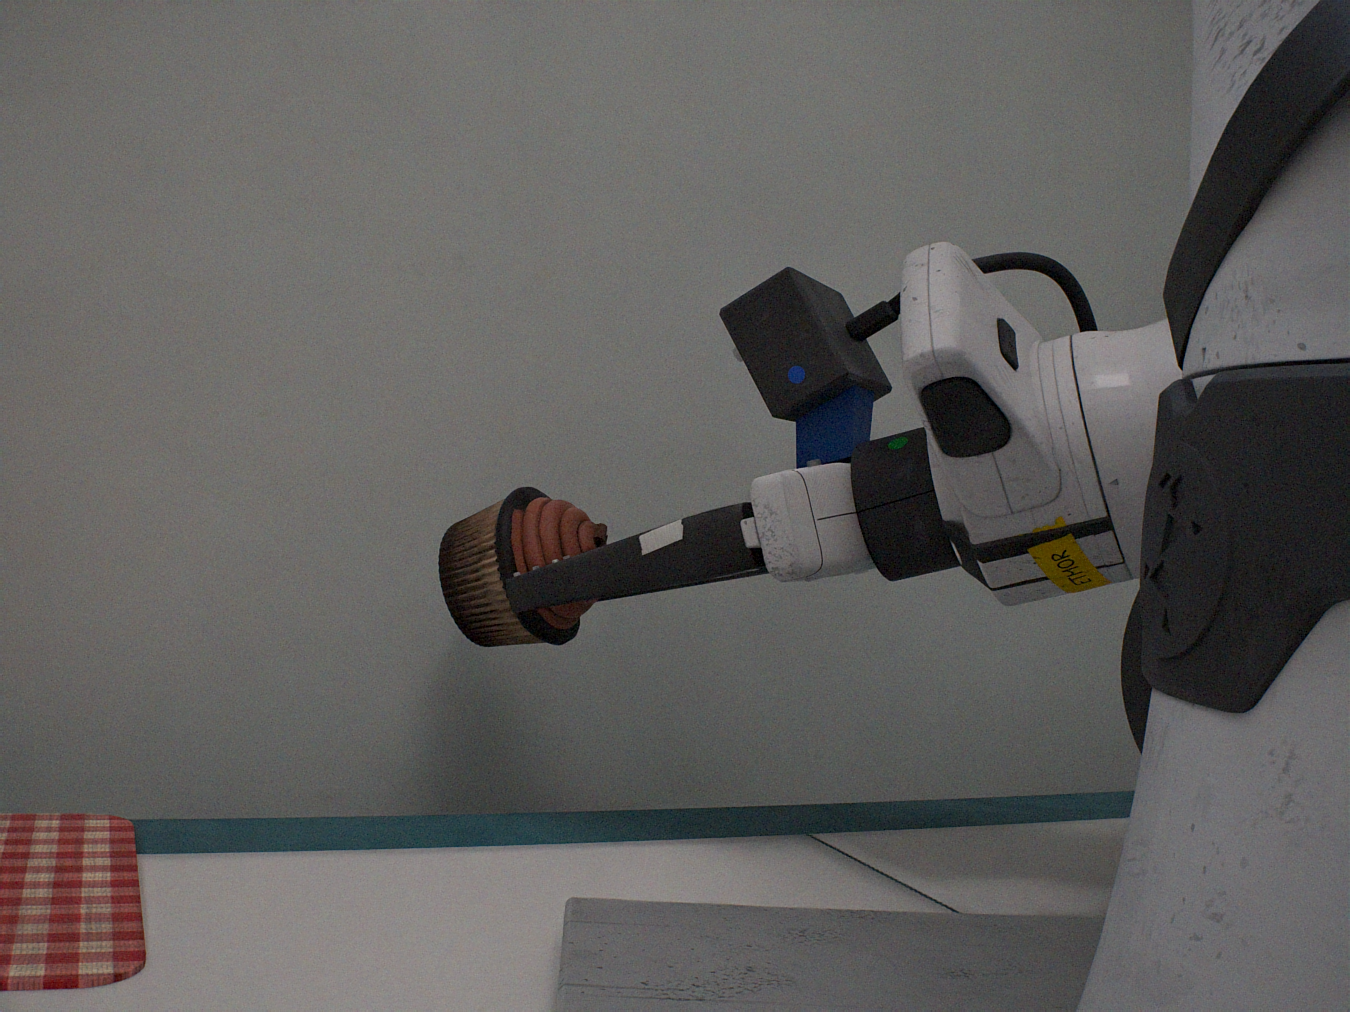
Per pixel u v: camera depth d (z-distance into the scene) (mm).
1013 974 346
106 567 577
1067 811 618
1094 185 755
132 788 583
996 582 479
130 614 581
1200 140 246
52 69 563
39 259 564
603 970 334
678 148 665
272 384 600
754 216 681
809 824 569
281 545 603
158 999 335
